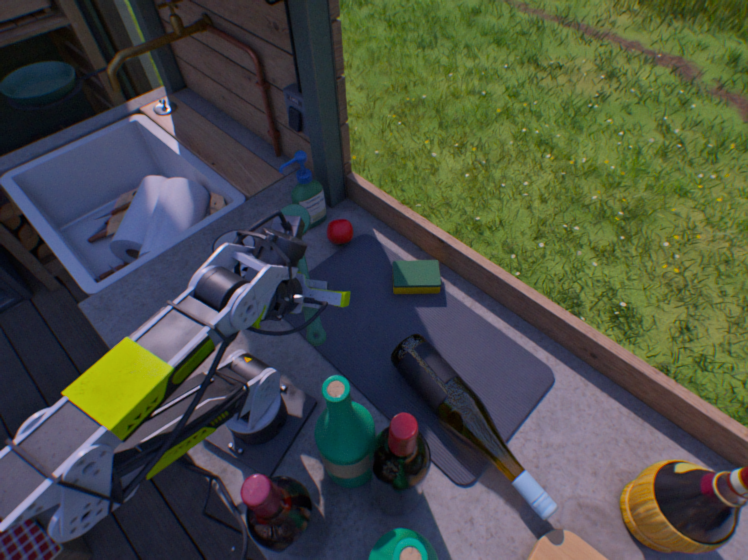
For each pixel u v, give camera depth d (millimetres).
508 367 799
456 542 640
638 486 605
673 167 2976
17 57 1841
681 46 3892
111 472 419
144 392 417
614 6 4491
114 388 419
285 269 542
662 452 713
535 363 803
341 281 918
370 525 654
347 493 680
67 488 378
